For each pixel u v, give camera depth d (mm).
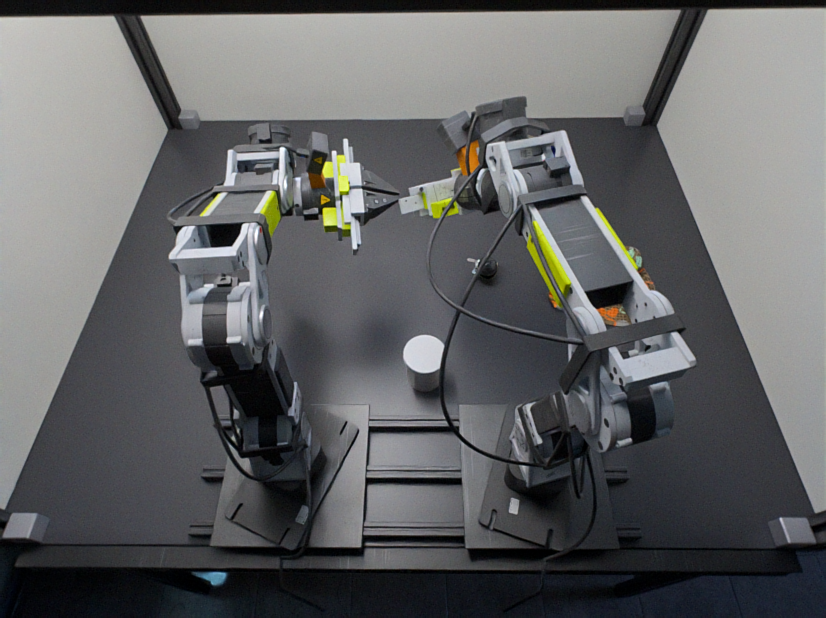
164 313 1043
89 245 1048
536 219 521
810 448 821
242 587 1559
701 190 1138
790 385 865
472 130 642
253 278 528
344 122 1381
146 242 1152
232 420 671
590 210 527
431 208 717
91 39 1055
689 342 988
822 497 797
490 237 1145
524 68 1264
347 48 1227
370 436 893
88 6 136
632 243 1129
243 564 786
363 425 877
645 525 806
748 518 809
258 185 663
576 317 447
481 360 973
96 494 845
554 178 548
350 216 774
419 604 1527
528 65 1258
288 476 745
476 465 836
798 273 847
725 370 953
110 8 136
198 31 1196
